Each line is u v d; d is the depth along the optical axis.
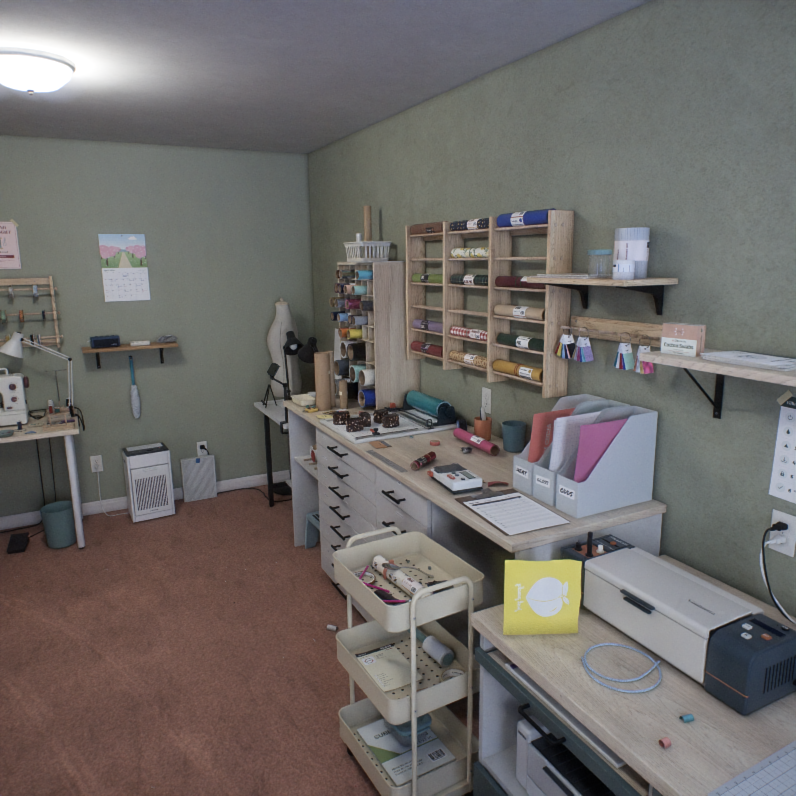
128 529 4.160
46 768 2.202
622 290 2.158
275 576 3.515
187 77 2.683
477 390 3.005
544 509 2.045
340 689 2.585
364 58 2.461
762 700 1.364
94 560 3.734
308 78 2.723
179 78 2.696
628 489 2.062
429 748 2.117
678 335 1.764
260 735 2.341
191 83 2.774
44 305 4.078
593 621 1.710
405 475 2.395
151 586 3.426
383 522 2.545
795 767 1.215
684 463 2.008
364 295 3.391
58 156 3.971
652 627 1.540
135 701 2.531
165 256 4.352
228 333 4.635
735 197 1.764
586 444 1.961
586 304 2.304
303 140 4.139
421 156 3.235
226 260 4.539
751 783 1.179
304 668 2.721
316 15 2.021
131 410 4.427
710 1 1.769
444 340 3.015
